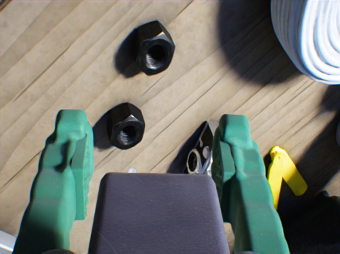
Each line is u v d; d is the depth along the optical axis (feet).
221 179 0.631
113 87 1.258
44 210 0.529
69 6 1.062
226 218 0.641
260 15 1.292
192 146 1.538
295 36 1.151
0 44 1.058
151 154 1.487
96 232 0.309
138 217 0.324
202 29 1.247
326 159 1.910
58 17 1.069
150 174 0.374
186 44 1.259
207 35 1.266
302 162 1.855
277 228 0.527
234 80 1.416
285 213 2.070
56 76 1.168
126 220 0.321
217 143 0.706
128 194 0.348
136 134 1.317
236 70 1.392
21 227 0.508
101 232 0.309
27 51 1.094
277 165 1.730
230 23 1.270
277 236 0.513
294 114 1.637
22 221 0.516
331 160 1.930
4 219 1.422
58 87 1.191
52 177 0.589
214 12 1.226
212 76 1.371
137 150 1.450
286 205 2.027
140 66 1.165
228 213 0.635
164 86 1.325
